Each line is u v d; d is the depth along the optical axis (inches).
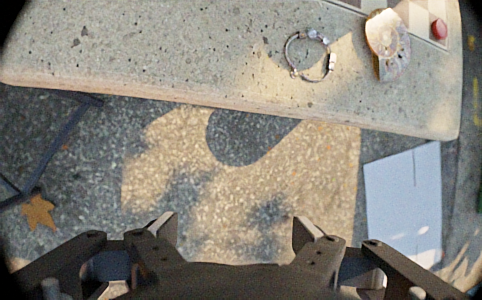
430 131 14.35
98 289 3.41
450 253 61.10
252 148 41.44
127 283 3.65
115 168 35.54
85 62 8.72
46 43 8.20
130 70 9.23
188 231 39.47
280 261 44.84
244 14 10.32
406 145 51.66
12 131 30.65
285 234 44.64
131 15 9.04
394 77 12.34
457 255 62.54
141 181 36.77
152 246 3.06
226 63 10.29
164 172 37.65
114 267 3.63
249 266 3.24
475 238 65.24
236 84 10.49
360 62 12.23
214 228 40.68
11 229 31.31
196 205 39.50
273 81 10.96
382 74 12.08
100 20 8.72
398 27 12.21
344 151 46.86
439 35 13.48
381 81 12.72
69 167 33.59
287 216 44.45
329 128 45.46
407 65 12.57
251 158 41.54
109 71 9.01
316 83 11.59
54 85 9.00
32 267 2.40
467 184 60.52
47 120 32.15
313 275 2.35
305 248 3.28
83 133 33.83
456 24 14.53
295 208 44.79
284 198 43.97
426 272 2.87
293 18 10.98
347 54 11.97
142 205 37.08
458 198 59.62
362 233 49.99
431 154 54.00
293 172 44.06
